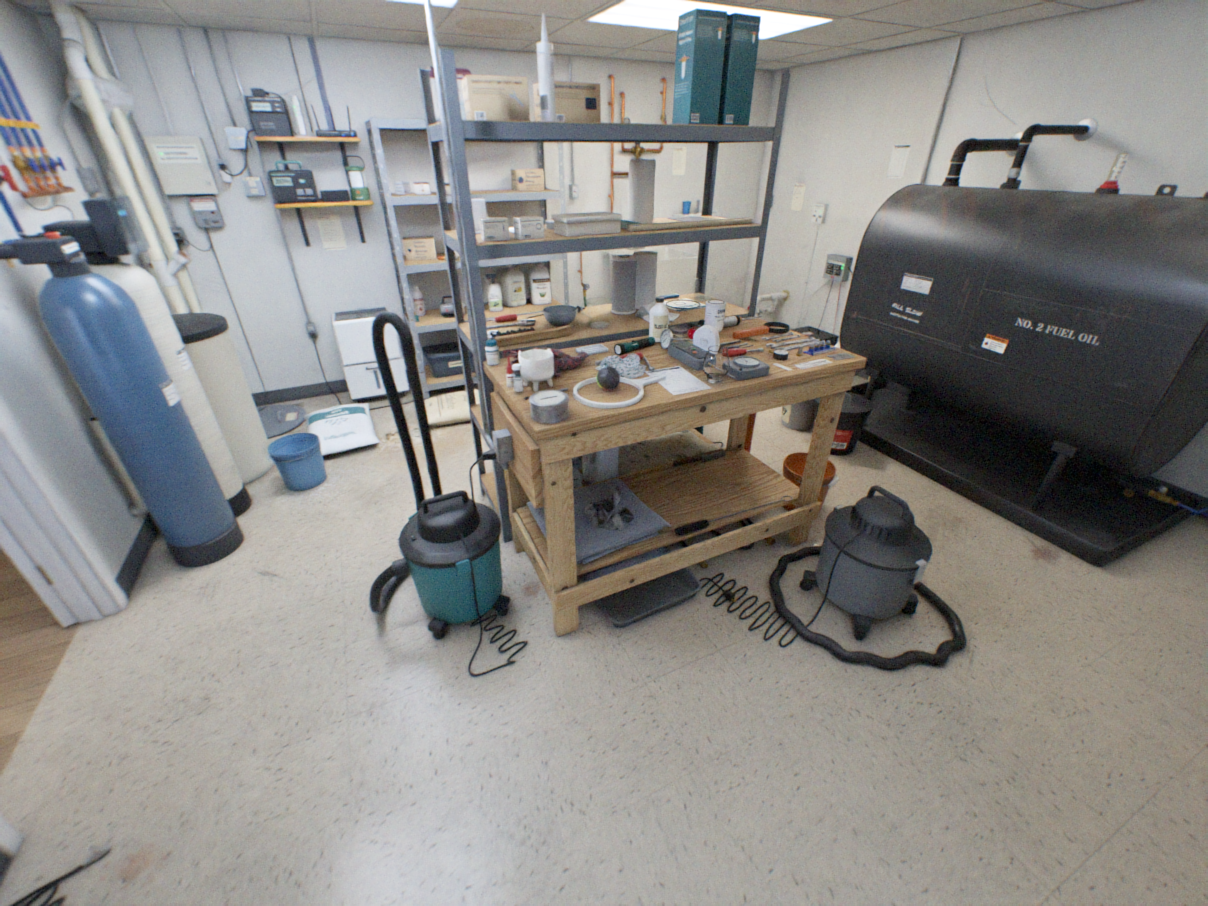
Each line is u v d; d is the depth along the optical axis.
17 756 1.514
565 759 1.501
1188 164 2.283
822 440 2.043
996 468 2.857
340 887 1.240
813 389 1.849
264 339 3.475
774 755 1.508
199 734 1.570
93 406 1.837
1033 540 2.342
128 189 2.535
